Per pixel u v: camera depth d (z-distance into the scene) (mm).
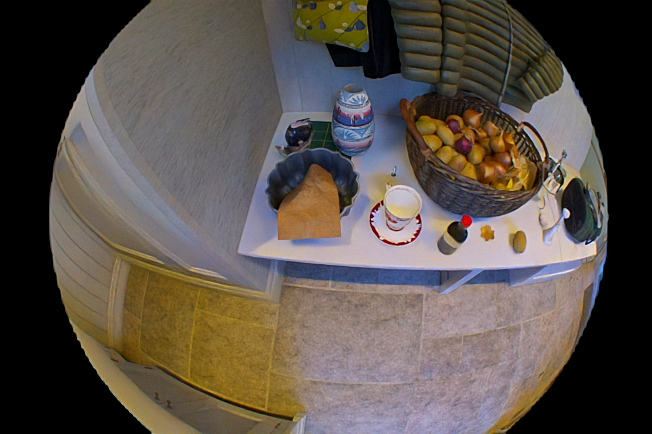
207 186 519
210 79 440
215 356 951
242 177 706
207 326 1029
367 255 677
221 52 444
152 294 1104
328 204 655
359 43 580
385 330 1001
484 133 725
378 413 789
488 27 379
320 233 617
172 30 237
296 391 872
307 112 996
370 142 792
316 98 931
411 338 970
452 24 399
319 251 691
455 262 646
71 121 126
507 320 927
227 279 862
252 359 953
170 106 335
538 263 600
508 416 509
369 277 1131
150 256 885
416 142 603
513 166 648
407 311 1036
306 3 477
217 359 943
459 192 565
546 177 591
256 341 999
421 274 1117
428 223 713
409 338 971
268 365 939
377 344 972
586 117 353
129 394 212
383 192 775
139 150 281
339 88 876
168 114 336
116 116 202
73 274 549
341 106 680
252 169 775
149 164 314
